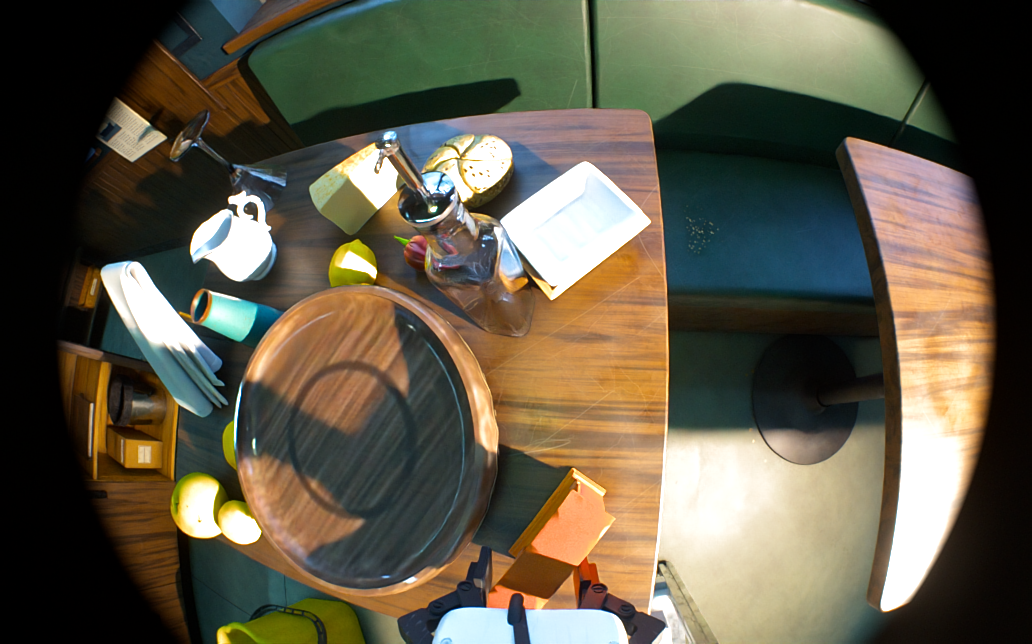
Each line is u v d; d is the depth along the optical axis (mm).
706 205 669
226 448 334
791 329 866
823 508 848
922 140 458
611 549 300
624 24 470
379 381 324
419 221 168
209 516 318
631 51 514
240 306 338
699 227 661
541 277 336
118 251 1625
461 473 290
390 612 311
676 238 663
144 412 1076
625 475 315
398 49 537
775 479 907
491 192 380
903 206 321
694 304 684
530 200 343
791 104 526
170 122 692
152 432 1197
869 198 333
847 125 518
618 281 361
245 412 328
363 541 289
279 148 927
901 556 228
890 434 284
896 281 304
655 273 357
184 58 513
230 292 453
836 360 933
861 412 893
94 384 823
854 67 402
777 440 920
